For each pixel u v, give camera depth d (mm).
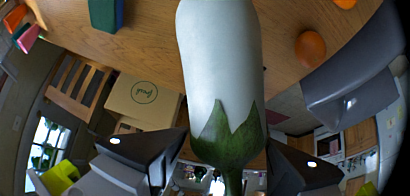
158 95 639
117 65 400
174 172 2158
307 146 2159
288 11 162
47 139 785
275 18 181
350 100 448
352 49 241
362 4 65
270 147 72
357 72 215
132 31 276
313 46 150
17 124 402
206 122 72
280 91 327
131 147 51
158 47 303
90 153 1850
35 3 206
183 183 2093
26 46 253
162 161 56
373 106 267
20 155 376
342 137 1311
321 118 439
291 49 216
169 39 277
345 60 273
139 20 249
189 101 90
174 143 69
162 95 641
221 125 66
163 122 576
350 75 245
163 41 285
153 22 249
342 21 119
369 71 163
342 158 1115
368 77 169
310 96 408
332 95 312
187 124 2047
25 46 248
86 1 217
